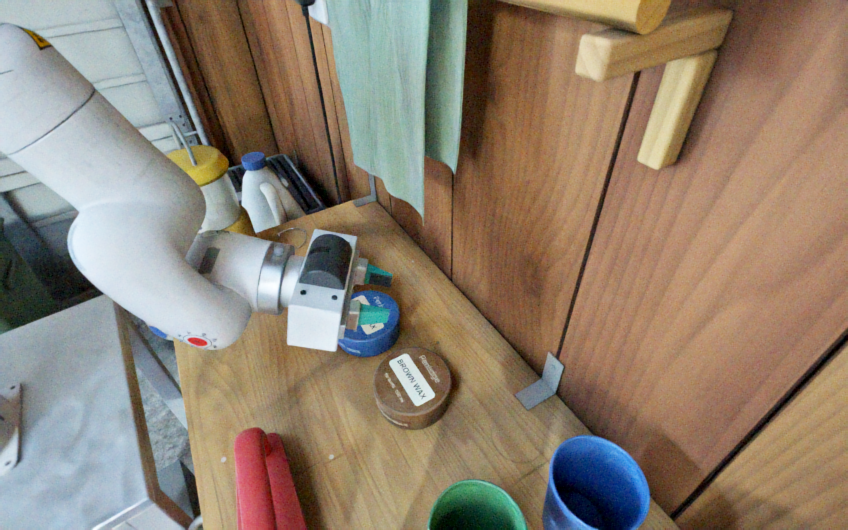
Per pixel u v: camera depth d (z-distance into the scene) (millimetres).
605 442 366
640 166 305
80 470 455
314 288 423
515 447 466
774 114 224
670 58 216
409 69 365
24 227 1400
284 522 388
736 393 302
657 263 321
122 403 514
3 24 282
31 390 534
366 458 464
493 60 403
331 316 408
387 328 553
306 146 1247
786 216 236
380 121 435
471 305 626
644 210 315
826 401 251
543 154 388
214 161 577
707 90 249
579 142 347
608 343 401
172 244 352
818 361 249
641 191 311
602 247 365
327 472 455
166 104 1408
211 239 432
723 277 280
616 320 381
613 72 201
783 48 212
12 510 428
